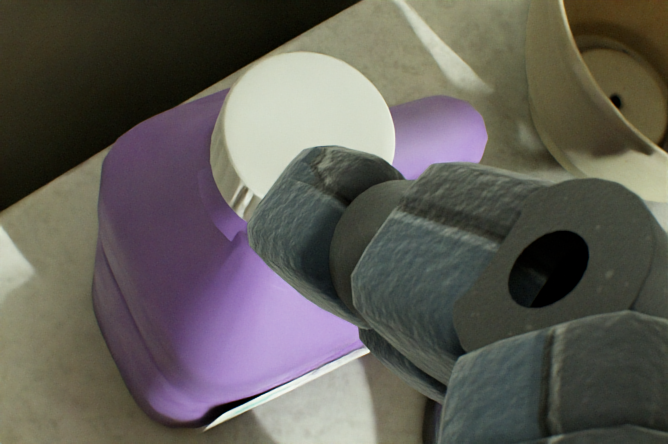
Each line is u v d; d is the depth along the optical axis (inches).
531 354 2.58
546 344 2.57
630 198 2.74
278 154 9.45
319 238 3.75
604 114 16.53
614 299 2.56
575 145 18.06
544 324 2.68
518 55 21.24
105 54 25.13
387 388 18.37
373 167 3.83
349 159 3.89
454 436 2.60
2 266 17.35
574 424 2.37
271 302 10.90
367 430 18.05
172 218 11.11
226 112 9.46
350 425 18.00
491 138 20.46
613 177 18.00
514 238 2.96
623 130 16.41
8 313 17.14
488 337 2.79
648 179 17.31
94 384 17.14
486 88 20.79
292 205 3.93
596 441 2.29
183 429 17.28
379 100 9.87
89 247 17.83
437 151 11.89
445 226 3.18
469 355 2.76
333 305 3.92
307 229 3.78
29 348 17.05
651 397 2.32
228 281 10.76
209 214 10.55
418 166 11.76
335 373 18.22
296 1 31.18
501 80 20.94
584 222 2.80
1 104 23.54
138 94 29.38
